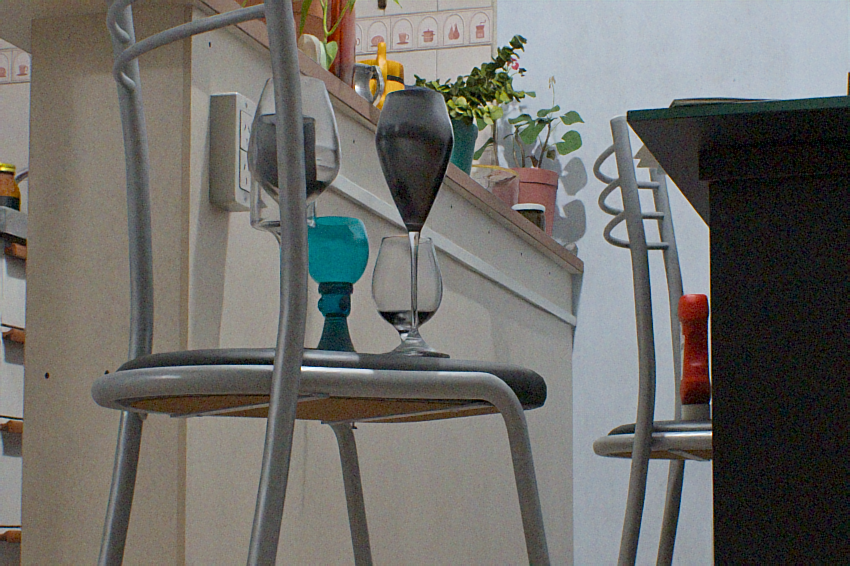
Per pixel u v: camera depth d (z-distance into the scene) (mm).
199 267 2341
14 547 3862
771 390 2416
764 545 2401
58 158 2375
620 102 4657
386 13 4864
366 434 2991
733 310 2440
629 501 2751
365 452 2983
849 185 2410
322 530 2771
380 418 2054
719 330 2443
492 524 3790
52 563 2326
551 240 4284
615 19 4680
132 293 2047
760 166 2417
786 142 2417
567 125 4692
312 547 2726
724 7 4600
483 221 3779
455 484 3517
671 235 3149
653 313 4584
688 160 2530
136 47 1850
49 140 2381
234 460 2439
